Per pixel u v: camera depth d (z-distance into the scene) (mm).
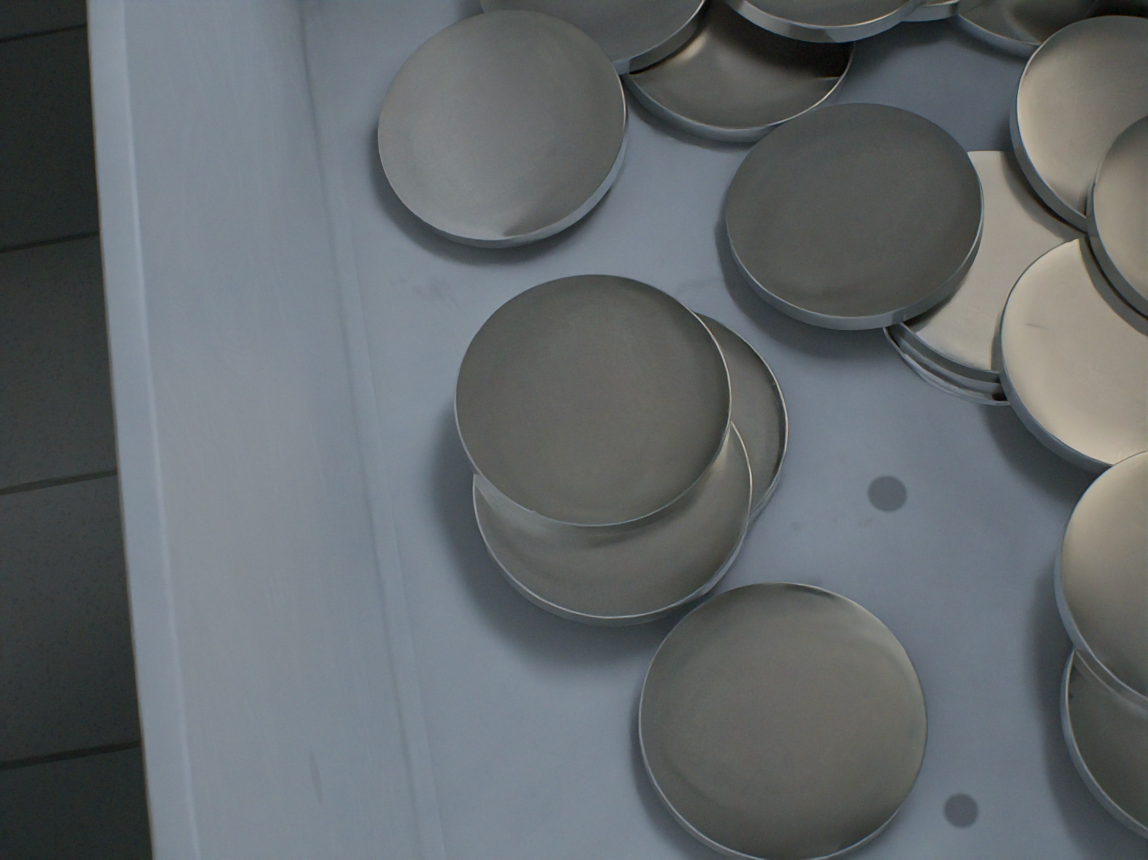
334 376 638
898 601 652
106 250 357
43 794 1179
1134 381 667
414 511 668
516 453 645
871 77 749
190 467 365
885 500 669
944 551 660
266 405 477
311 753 439
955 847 614
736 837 606
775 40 745
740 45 744
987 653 644
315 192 690
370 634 597
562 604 631
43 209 1370
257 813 362
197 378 391
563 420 650
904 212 696
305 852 404
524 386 656
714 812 610
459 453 678
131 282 354
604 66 717
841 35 725
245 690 375
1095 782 603
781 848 605
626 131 712
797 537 663
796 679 630
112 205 361
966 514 666
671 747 620
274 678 411
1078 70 717
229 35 537
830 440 679
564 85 717
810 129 722
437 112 722
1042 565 658
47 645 1223
